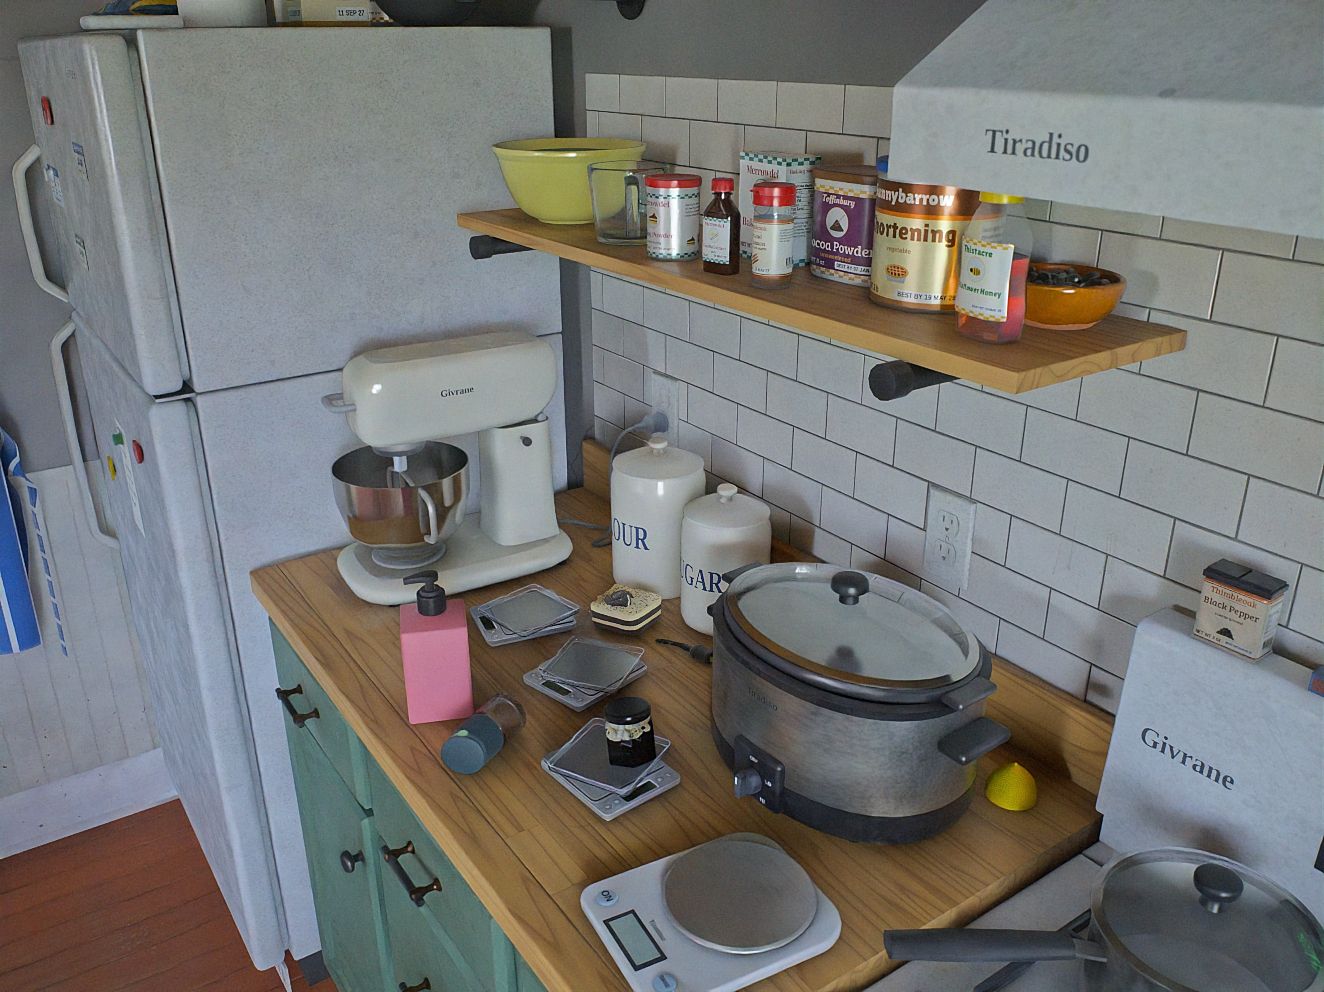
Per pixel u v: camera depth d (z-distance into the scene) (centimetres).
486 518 174.7
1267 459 98.6
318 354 169.6
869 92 128.1
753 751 115.0
